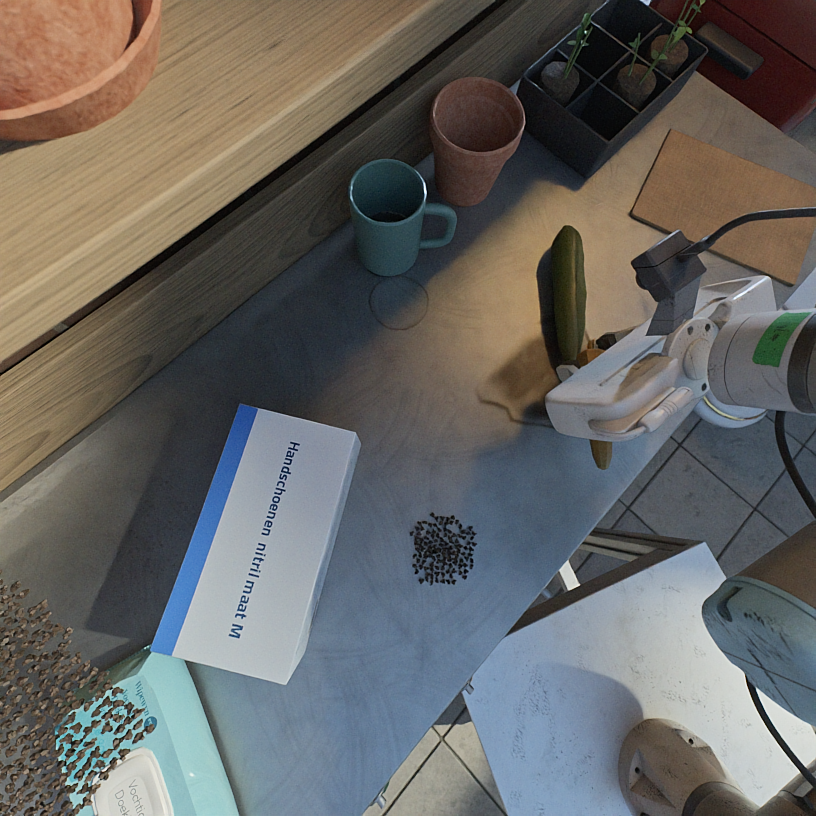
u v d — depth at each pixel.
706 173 0.500
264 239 0.393
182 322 0.392
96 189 0.143
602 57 0.510
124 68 0.136
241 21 0.164
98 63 0.142
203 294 0.386
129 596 0.363
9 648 0.272
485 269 0.460
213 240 0.354
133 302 0.337
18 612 0.276
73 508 0.380
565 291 0.420
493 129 0.448
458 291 0.452
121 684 0.314
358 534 0.384
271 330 0.432
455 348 0.435
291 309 0.439
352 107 0.177
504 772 0.485
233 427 0.339
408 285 0.451
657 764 0.455
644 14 0.505
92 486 0.385
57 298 0.142
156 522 0.379
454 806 1.049
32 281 0.134
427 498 0.395
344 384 0.420
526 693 0.505
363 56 0.164
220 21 0.163
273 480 0.329
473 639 0.366
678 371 0.288
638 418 0.260
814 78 0.534
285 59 0.160
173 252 0.384
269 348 0.427
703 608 0.209
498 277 0.459
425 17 0.173
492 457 0.407
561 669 0.514
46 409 0.351
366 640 0.362
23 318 0.139
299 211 0.401
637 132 0.517
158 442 0.398
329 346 0.430
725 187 0.496
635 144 0.512
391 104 0.399
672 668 0.520
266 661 0.297
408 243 0.401
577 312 0.415
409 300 0.447
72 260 0.137
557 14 0.496
